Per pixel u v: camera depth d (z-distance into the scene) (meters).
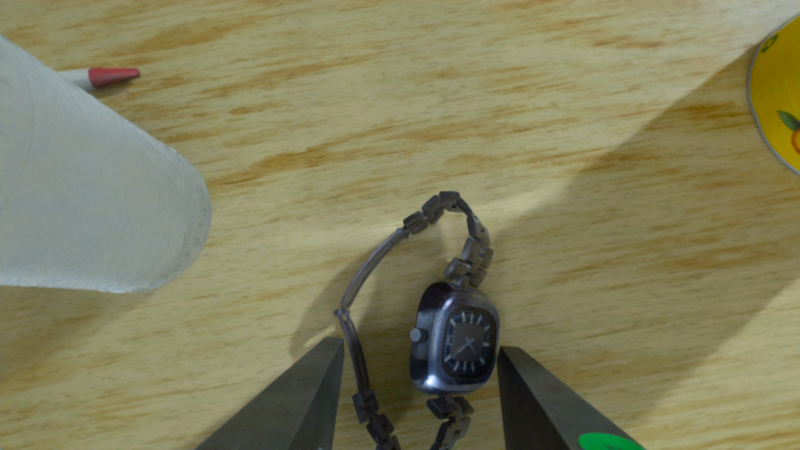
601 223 0.195
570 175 0.198
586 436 0.107
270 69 0.208
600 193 0.197
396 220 0.197
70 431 0.186
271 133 0.203
